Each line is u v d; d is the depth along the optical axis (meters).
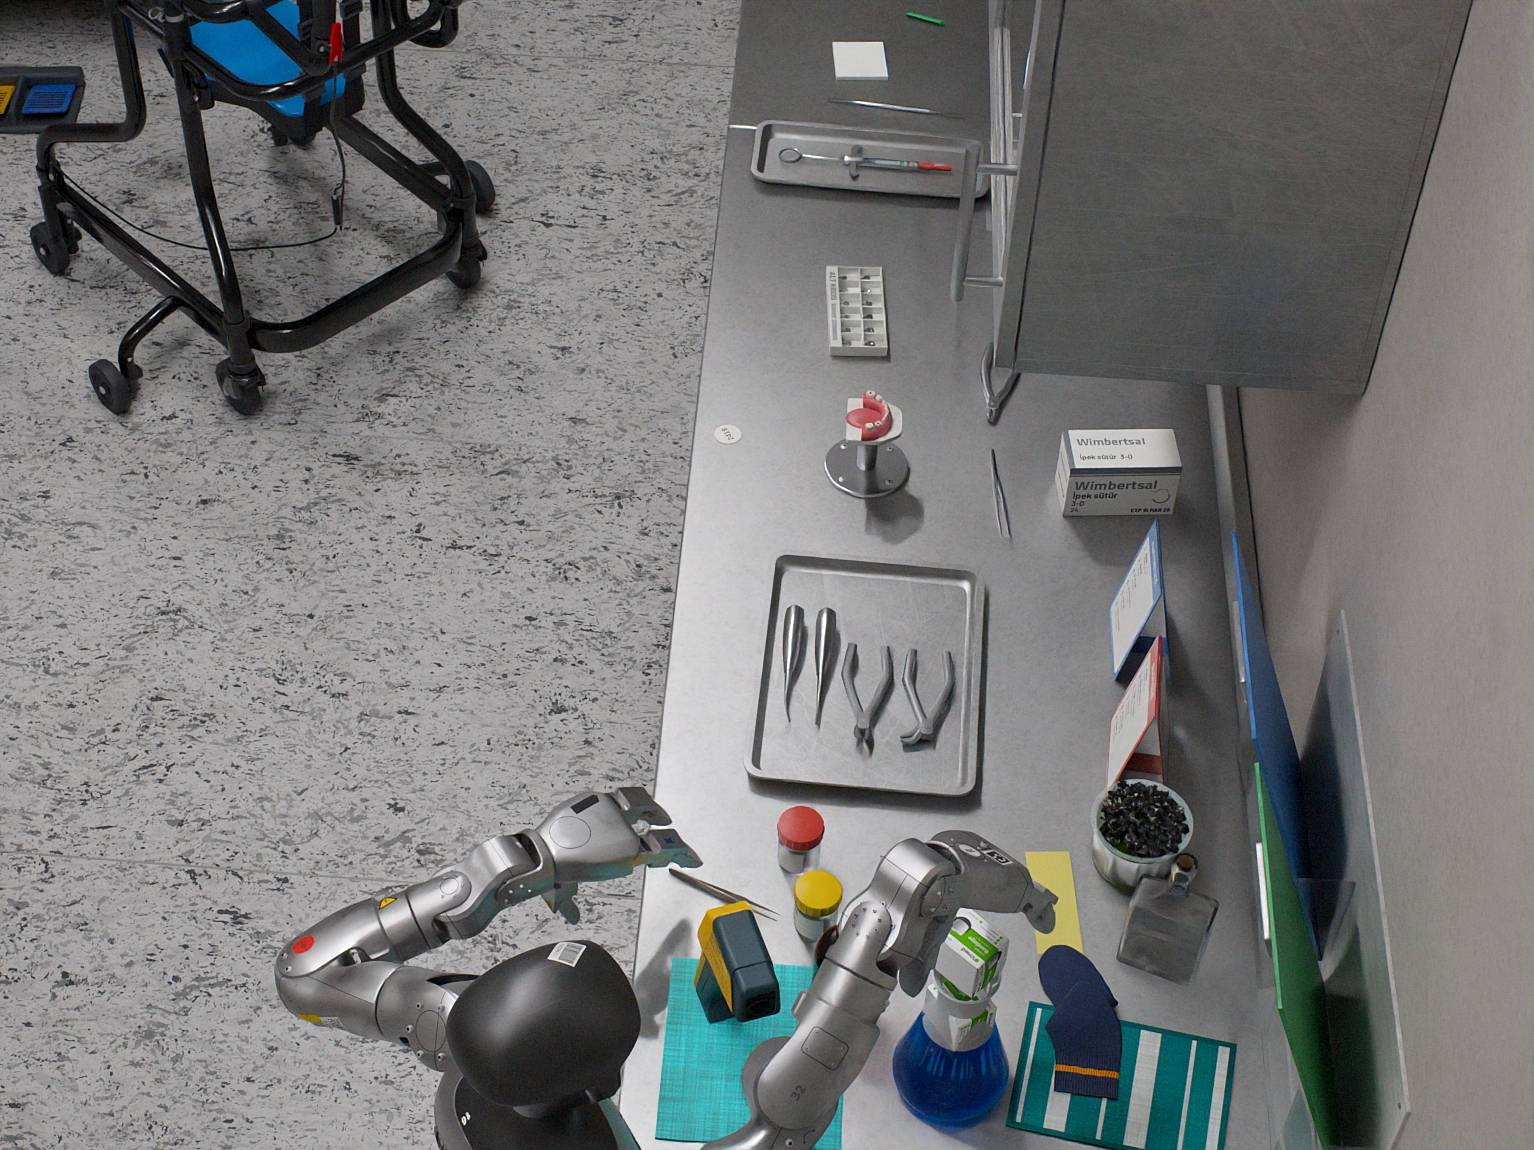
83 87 4.684
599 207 4.474
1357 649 2.070
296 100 3.800
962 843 1.939
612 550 3.880
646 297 4.303
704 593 2.601
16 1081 3.191
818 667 2.511
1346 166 1.923
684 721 2.480
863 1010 1.845
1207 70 1.866
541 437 4.054
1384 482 2.009
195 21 4.726
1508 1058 1.552
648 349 4.209
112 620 3.756
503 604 3.796
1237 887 2.350
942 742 2.465
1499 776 1.621
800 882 2.272
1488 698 1.660
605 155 4.581
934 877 1.852
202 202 3.866
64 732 3.601
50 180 4.175
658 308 4.283
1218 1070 2.205
